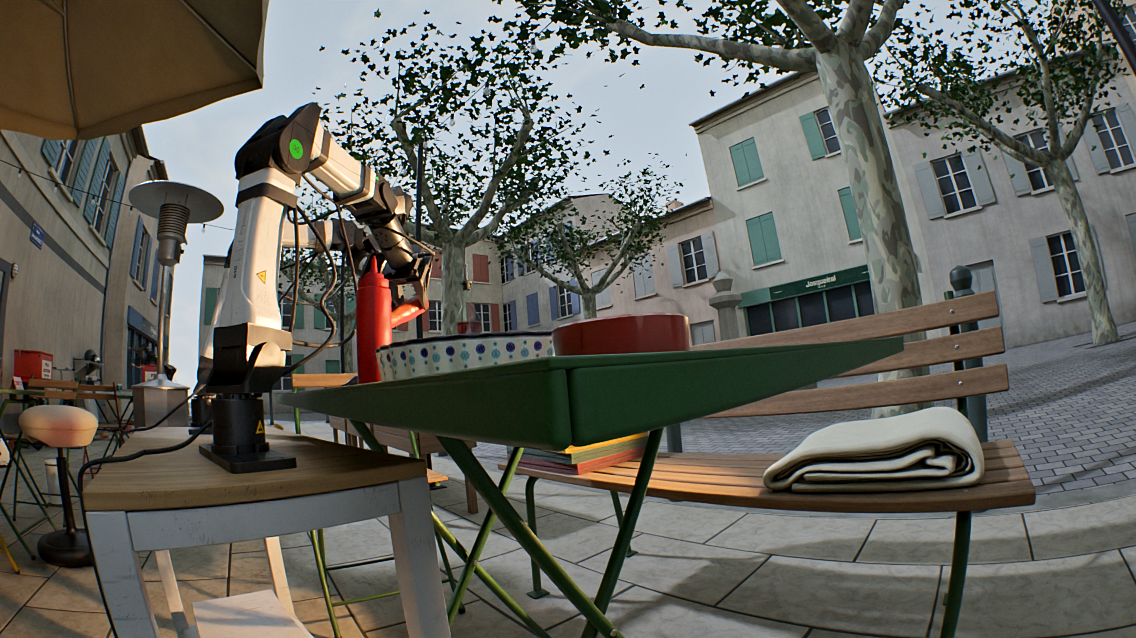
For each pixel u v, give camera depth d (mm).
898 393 828
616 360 99
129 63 1091
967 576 724
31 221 2657
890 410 2580
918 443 546
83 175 3993
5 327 2196
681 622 976
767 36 4776
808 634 777
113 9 852
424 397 136
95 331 5231
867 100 2742
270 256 446
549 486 2805
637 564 1418
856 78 2759
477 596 1239
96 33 888
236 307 404
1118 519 479
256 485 280
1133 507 461
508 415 97
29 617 370
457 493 2724
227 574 1169
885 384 859
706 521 1770
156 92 1272
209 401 687
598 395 94
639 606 1104
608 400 96
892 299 2643
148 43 1070
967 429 560
